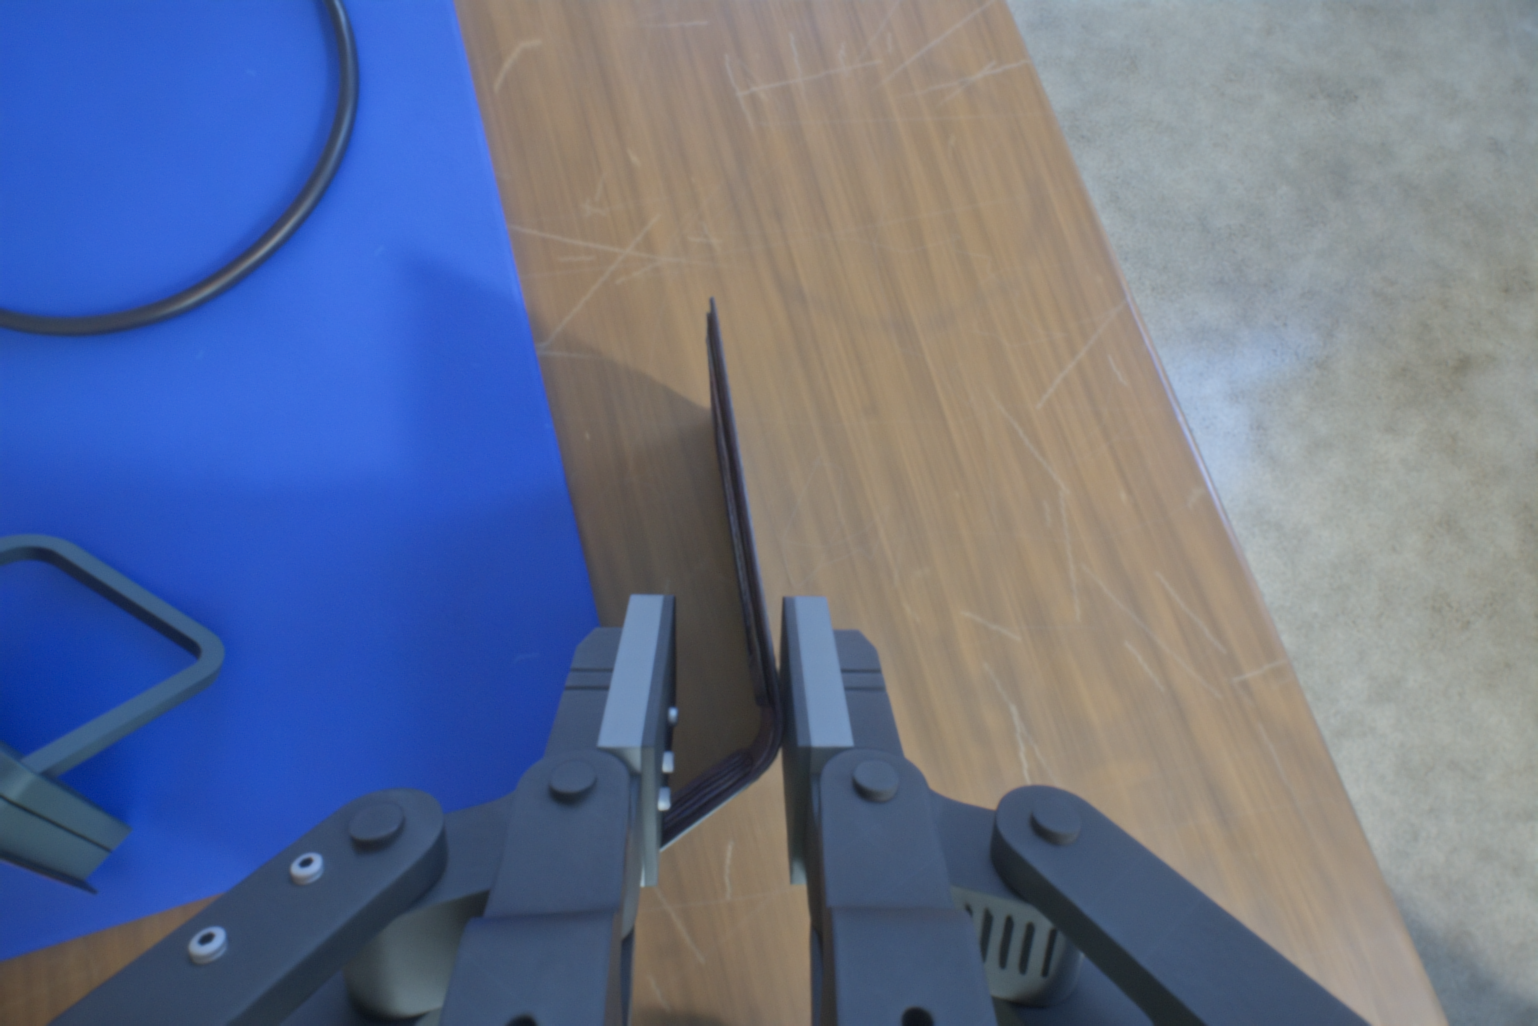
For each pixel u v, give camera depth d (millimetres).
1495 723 953
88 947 153
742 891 163
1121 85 1150
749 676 174
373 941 82
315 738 163
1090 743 175
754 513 183
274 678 165
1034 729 175
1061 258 204
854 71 214
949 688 176
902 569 182
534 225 197
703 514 182
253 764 161
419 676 167
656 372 190
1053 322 199
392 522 175
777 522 182
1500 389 1065
